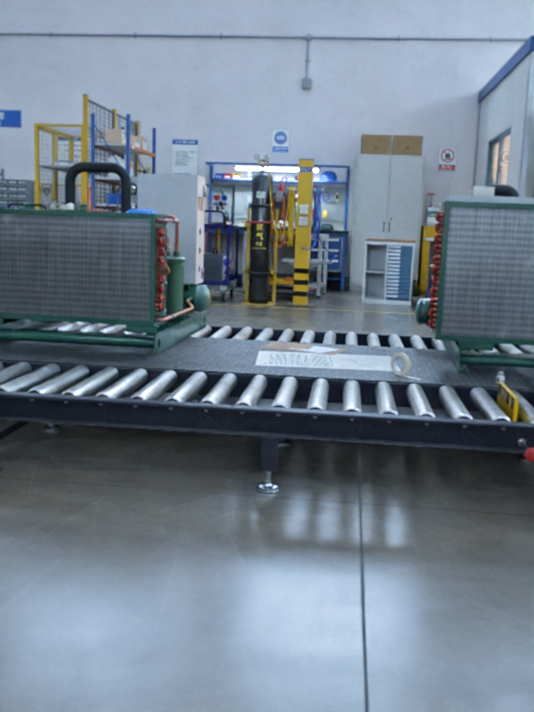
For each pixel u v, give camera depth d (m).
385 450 2.873
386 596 1.724
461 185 10.472
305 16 10.344
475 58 10.199
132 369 2.899
